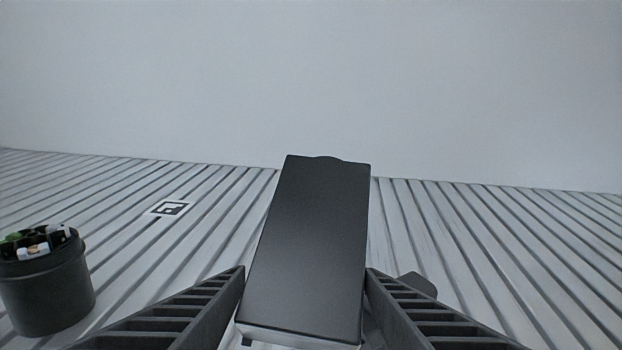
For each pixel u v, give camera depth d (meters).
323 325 0.134
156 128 0.763
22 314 0.278
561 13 0.575
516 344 0.082
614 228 0.529
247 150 0.753
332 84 0.673
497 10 0.586
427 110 0.666
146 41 0.692
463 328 0.094
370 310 0.233
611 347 0.301
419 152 0.700
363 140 0.707
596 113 0.626
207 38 0.673
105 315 0.322
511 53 0.608
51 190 0.598
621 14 0.564
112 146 0.797
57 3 0.688
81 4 0.682
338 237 0.164
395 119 0.681
